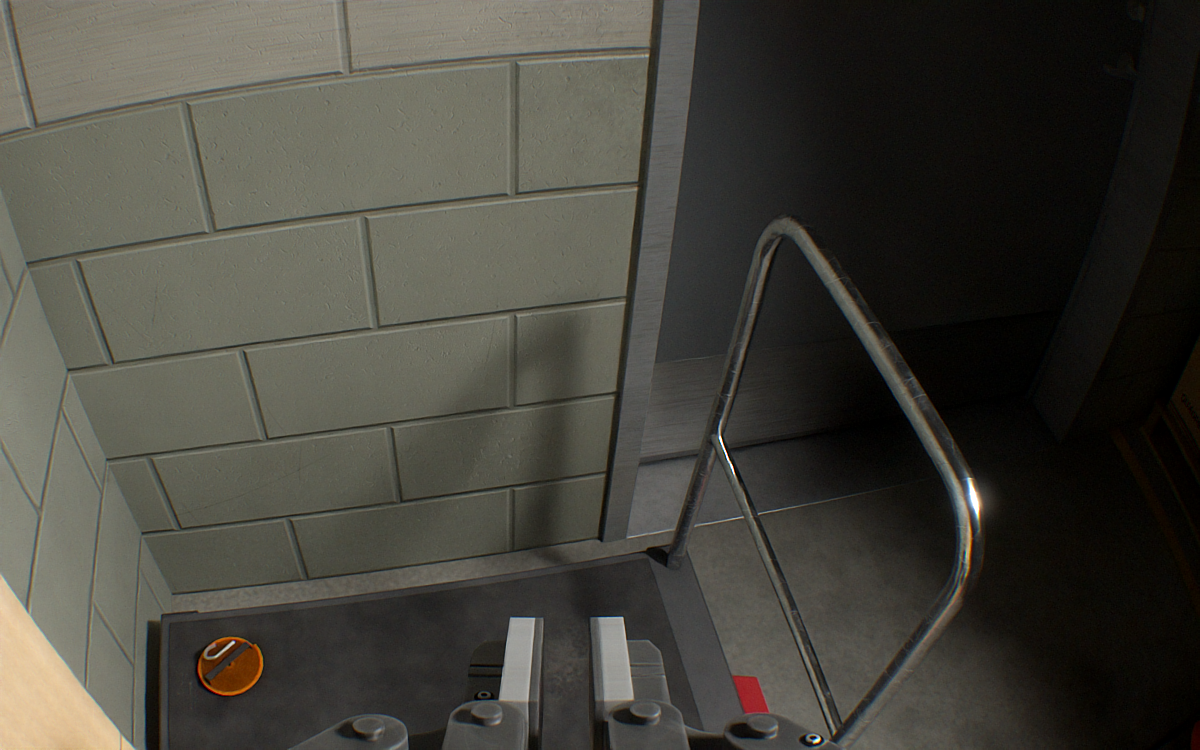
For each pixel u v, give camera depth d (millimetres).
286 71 1032
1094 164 1554
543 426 1547
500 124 1137
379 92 1076
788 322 1719
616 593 1490
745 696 1409
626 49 1090
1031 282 1771
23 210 1079
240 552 1647
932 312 1776
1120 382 1844
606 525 1762
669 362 1734
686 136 1389
